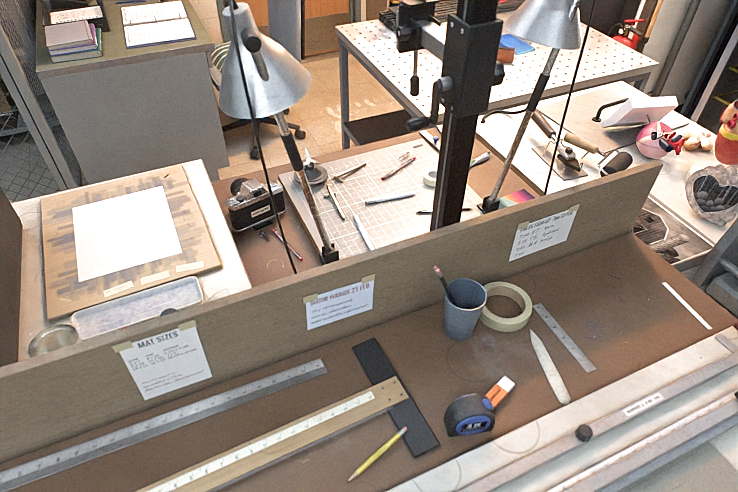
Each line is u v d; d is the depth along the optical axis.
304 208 1.297
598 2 2.630
